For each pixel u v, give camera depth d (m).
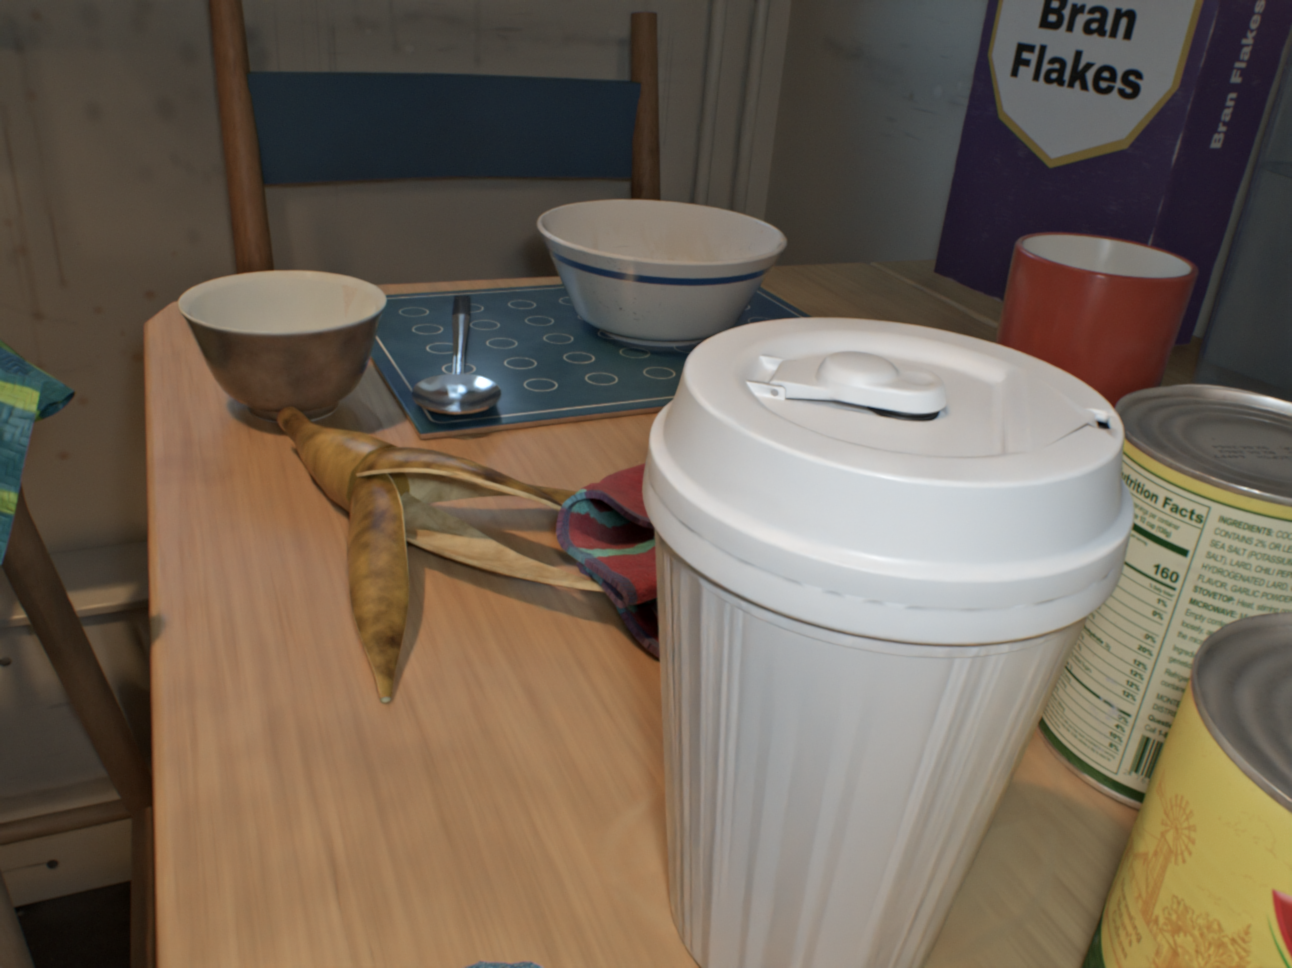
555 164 0.987
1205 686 0.189
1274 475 0.273
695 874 0.232
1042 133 0.703
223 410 0.500
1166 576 0.277
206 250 1.019
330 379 0.475
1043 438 0.184
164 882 0.258
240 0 0.826
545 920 0.255
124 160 0.959
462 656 0.345
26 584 0.798
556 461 0.477
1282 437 0.297
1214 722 0.176
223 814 0.278
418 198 1.074
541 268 1.159
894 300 0.740
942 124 0.936
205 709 0.313
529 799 0.290
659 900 0.263
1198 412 0.309
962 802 0.202
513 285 0.708
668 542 0.193
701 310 0.582
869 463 0.170
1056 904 0.271
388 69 1.010
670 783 0.233
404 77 0.903
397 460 0.391
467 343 0.592
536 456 0.480
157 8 0.918
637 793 0.295
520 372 0.559
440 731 0.312
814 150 1.125
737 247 0.656
